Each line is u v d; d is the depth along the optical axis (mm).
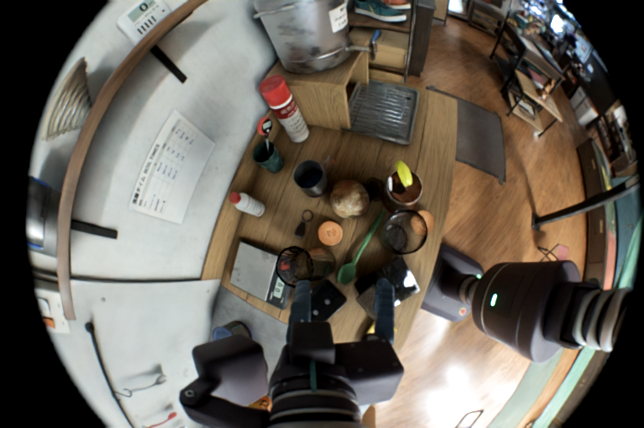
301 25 250
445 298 960
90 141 56
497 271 474
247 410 71
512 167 1210
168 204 308
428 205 477
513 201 1159
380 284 272
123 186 192
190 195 363
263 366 132
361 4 534
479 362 936
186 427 268
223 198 482
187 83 246
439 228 460
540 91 790
